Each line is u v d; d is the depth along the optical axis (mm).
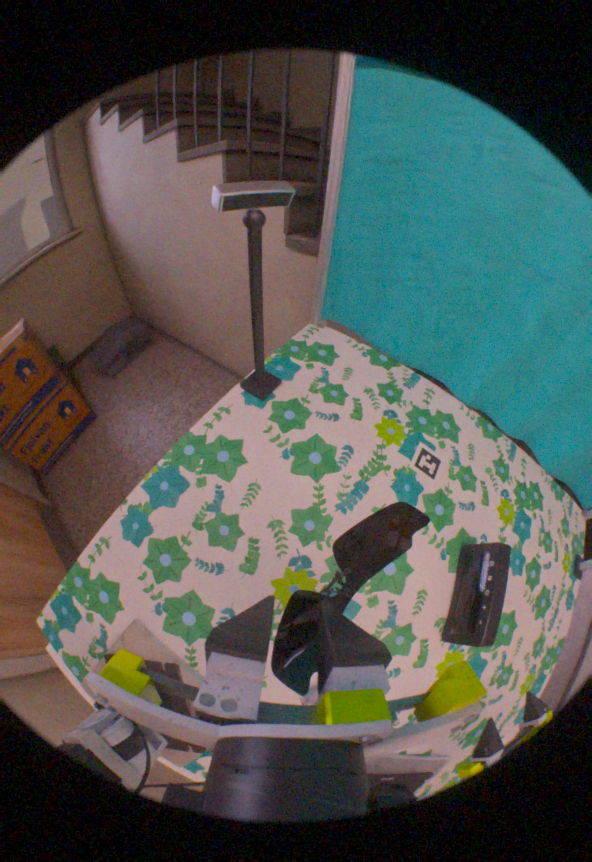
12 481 697
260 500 360
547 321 227
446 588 287
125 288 1514
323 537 335
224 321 1133
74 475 1060
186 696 55
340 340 559
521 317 267
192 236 781
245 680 60
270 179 605
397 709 51
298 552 323
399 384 495
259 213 194
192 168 483
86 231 912
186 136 371
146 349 1581
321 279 467
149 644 220
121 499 1027
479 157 105
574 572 240
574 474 335
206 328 1278
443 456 409
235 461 390
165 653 217
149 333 1685
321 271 455
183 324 1399
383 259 388
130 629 227
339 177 265
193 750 118
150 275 1181
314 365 508
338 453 405
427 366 506
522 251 189
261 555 318
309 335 562
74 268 1036
